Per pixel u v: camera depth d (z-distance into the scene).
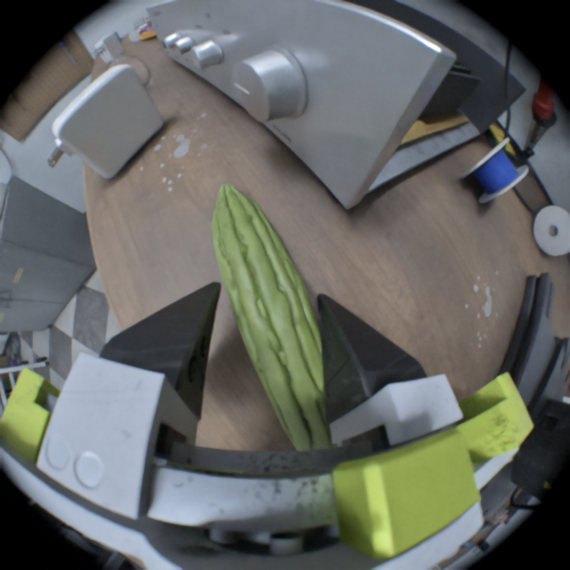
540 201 0.140
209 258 0.122
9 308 0.454
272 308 0.081
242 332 0.088
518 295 0.121
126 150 0.120
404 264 0.123
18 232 0.396
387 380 0.050
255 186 0.128
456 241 0.126
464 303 0.120
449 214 0.128
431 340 0.117
